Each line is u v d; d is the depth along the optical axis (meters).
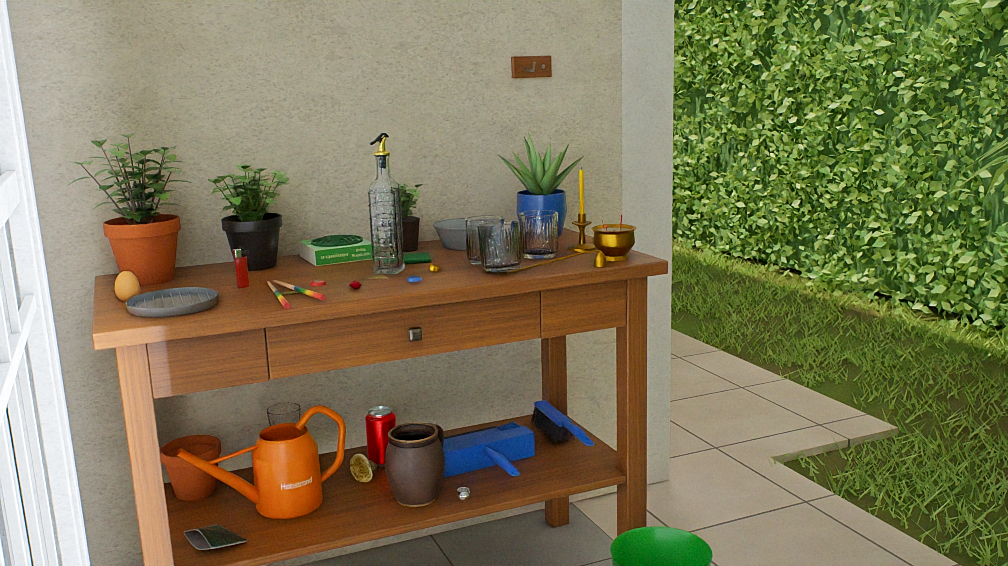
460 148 2.151
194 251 1.963
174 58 1.873
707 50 5.454
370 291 1.654
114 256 1.766
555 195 2.065
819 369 3.500
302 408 2.127
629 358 1.875
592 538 2.279
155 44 1.854
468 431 2.198
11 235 1.250
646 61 2.296
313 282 1.715
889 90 4.164
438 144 2.128
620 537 1.838
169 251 1.772
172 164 1.911
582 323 1.820
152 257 1.746
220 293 1.677
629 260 1.843
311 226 2.050
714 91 5.387
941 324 4.069
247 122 1.953
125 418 1.510
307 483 1.798
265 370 1.590
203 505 1.862
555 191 2.149
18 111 1.247
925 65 4.049
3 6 1.216
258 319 1.533
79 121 1.828
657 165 2.369
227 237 1.862
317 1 1.960
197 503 1.872
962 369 3.475
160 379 1.524
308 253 1.926
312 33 1.969
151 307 1.570
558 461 2.014
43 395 1.305
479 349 2.274
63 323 1.890
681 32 5.721
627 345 1.869
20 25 1.756
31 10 1.758
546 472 1.961
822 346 3.801
